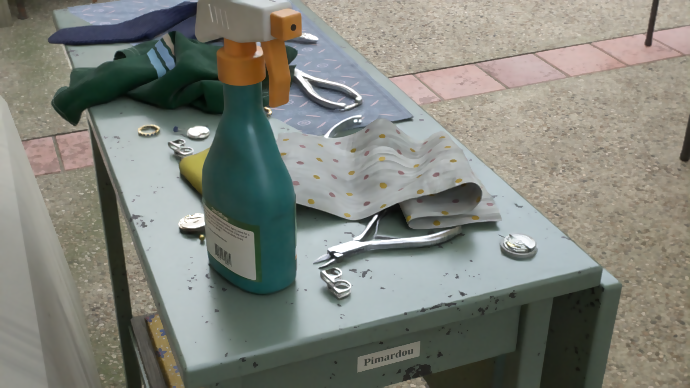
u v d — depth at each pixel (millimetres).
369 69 1063
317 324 642
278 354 623
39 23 3258
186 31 1138
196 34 624
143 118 939
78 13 1226
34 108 2642
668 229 2058
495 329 749
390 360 719
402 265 708
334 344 639
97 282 1902
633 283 1883
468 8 3361
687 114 2570
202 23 613
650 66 2871
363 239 733
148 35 1129
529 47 3021
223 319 646
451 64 2902
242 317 649
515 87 2750
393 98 982
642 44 3032
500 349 764
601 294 727
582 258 719
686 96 2674
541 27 3182
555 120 2545
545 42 3058
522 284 688
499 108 2616
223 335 631
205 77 956
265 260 653
